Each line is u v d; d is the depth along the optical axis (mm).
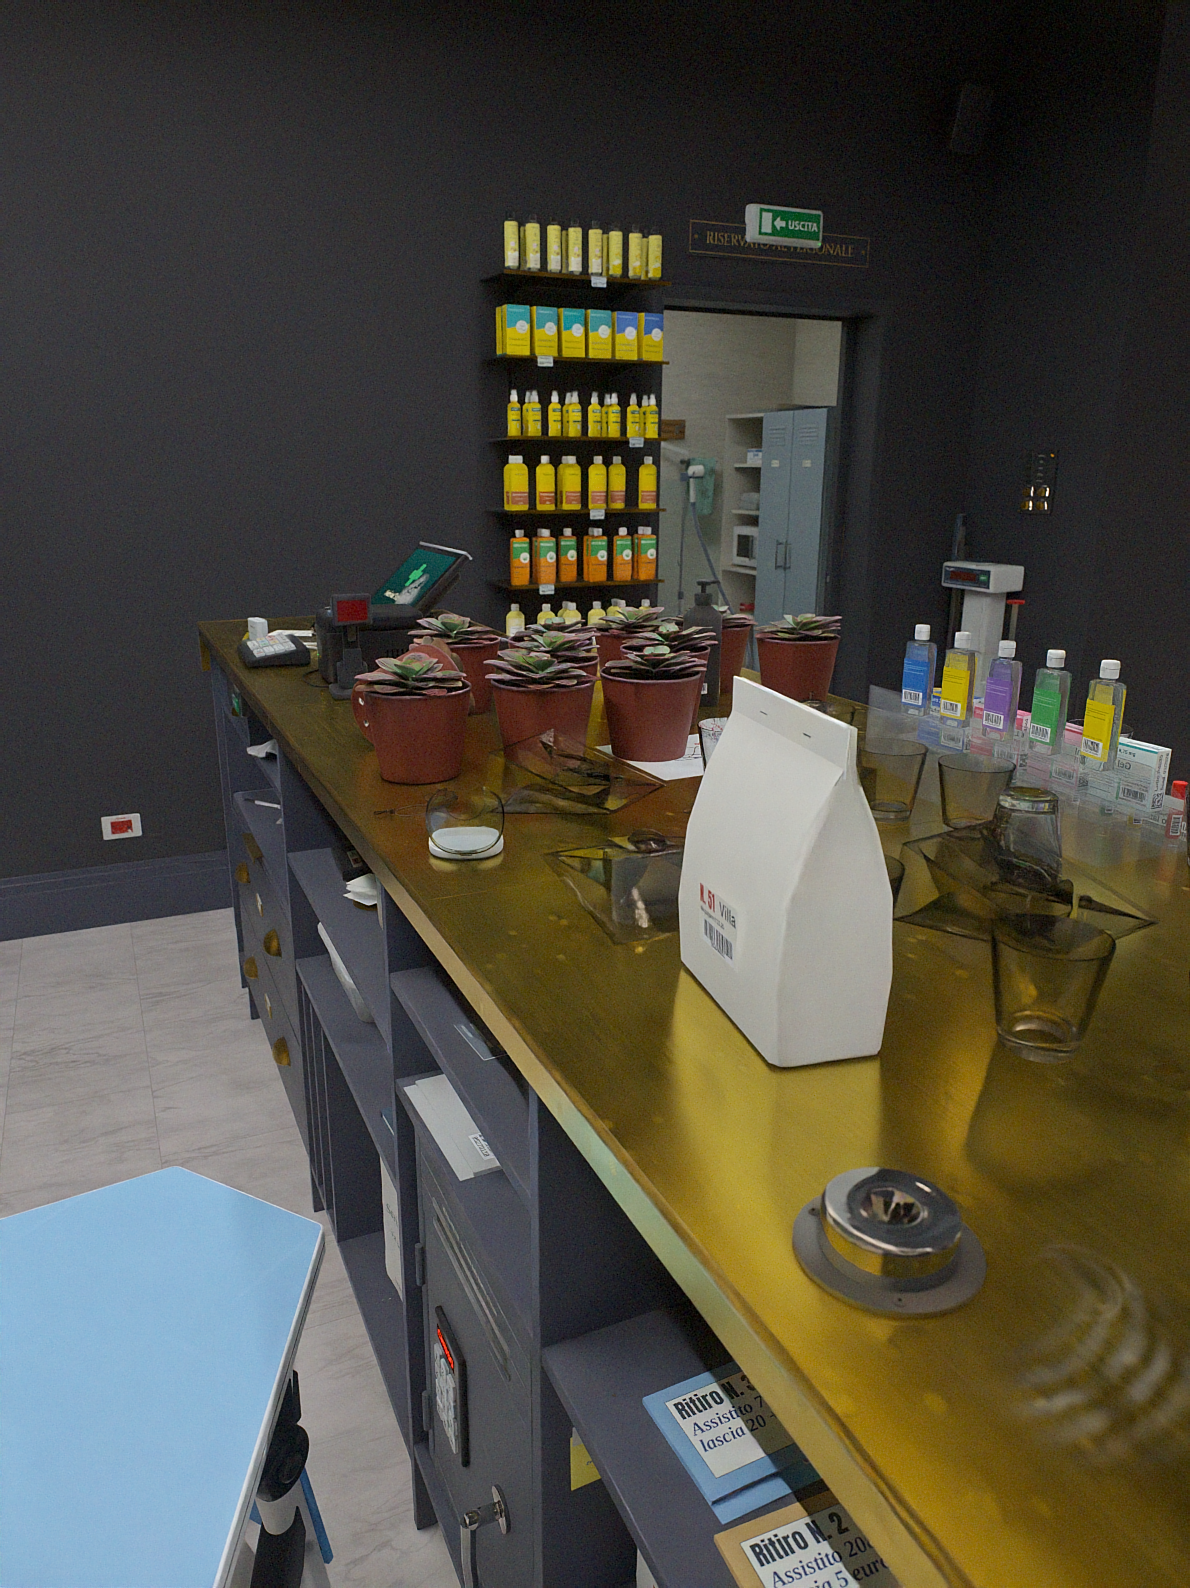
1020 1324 561
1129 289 3946
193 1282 1065
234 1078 2827
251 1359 974
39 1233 1132
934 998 904
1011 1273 596
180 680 3666
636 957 977
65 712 3548
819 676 1946
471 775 1548
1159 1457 486
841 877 766
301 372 3572
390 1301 1910
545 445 3967
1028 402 4415
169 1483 855
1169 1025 861
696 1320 1007
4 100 3078
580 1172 941
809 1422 526
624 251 3902
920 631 1448
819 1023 789
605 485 3850
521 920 1056
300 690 2126
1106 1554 442
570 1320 980
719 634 1964
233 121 3315
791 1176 677
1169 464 4242
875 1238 581
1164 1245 618
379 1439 1782
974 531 4760
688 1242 619
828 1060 802
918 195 4319
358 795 1453
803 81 4009
